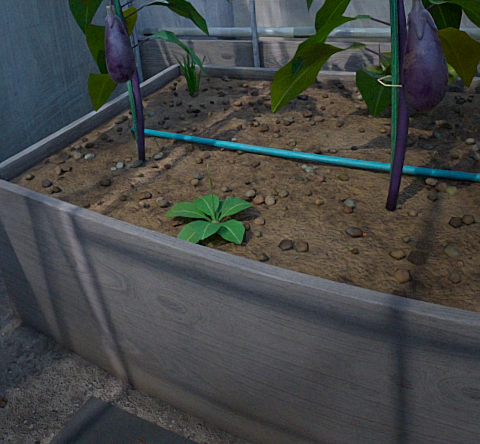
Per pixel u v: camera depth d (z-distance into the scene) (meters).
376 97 0.788
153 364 0.714
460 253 0.516
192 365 0.653
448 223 0.585
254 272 0.537
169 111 1.224
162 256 0.630
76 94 1.674
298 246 0.606
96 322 0.782
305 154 0.841
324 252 0.594
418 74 0.507
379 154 0.818
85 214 0.726
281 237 0.646
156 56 1.765
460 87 1.021
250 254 0.623
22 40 1.465
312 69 0.722
